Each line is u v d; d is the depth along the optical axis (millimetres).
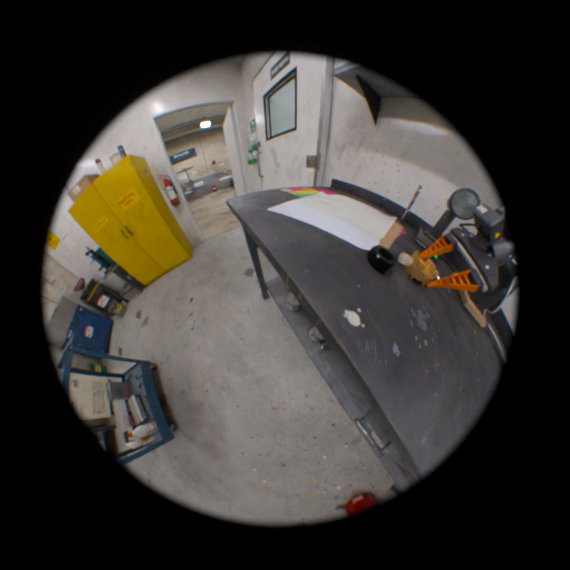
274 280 1010
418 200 217
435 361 62
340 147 337
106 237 470
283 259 161
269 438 466
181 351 827
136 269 1018
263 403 637
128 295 1214
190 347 858
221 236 1858
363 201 406
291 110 478
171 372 699
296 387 704
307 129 336
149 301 1139
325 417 546
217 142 3295
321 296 127
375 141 192
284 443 439
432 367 60
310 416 564
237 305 1104
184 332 935
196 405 571
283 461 337
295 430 504
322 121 244
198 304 1114
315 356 667
